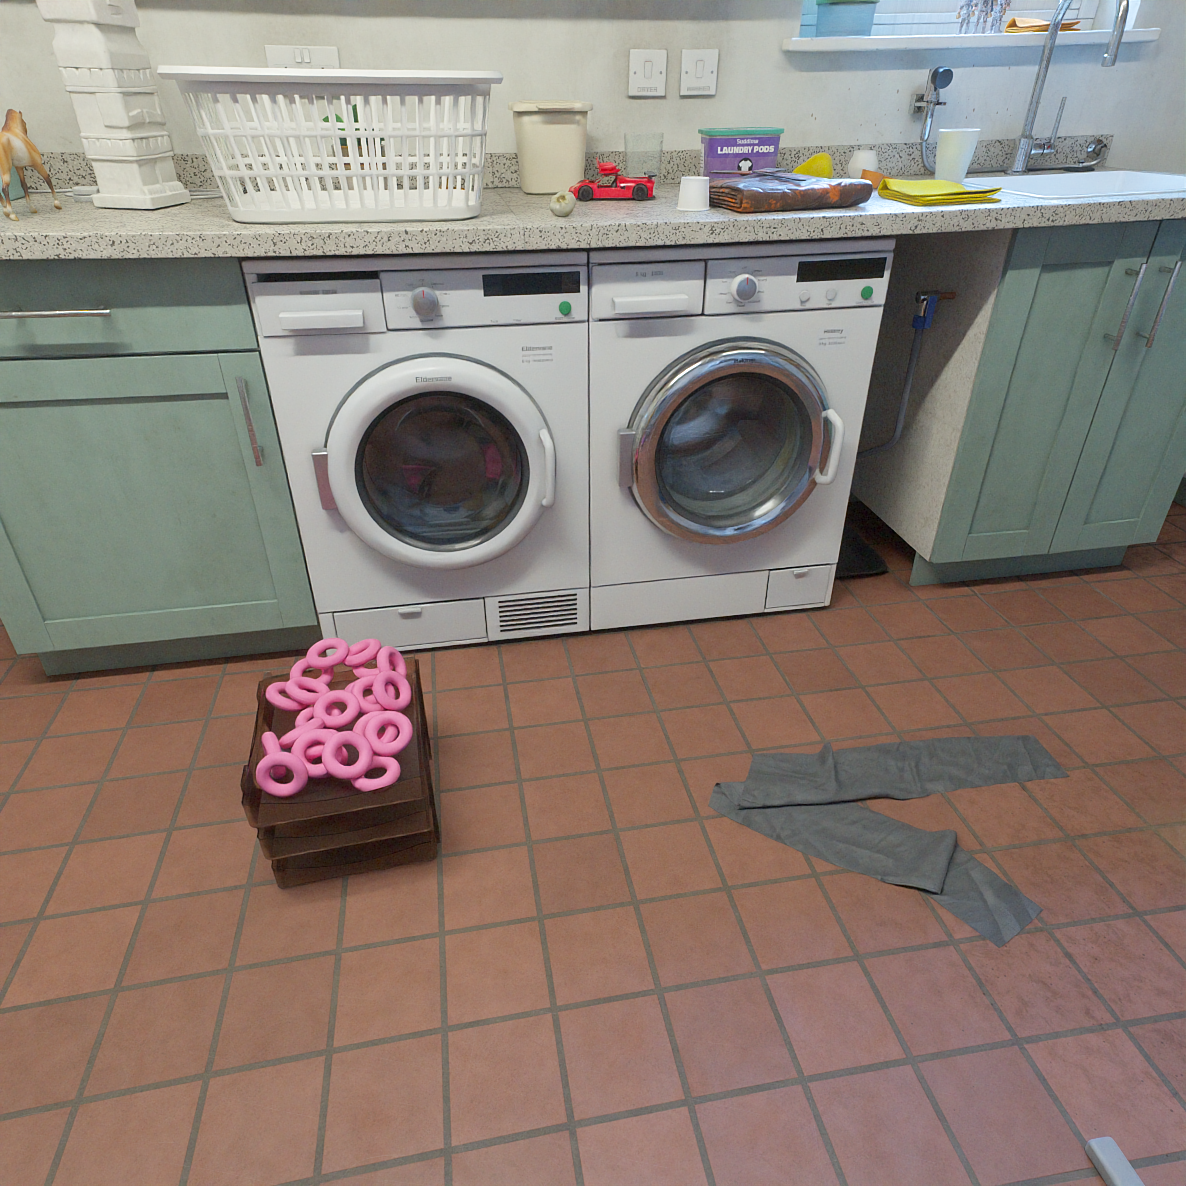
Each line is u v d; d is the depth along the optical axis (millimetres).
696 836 1445
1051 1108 1074
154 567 1701
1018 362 1815
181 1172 1015
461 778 1568
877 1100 1078
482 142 1443
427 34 1805
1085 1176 1011
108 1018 1178
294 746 1275
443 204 1680
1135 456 1998
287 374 1542
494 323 1557
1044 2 2144
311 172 1402
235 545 1708
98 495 1608
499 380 1583
